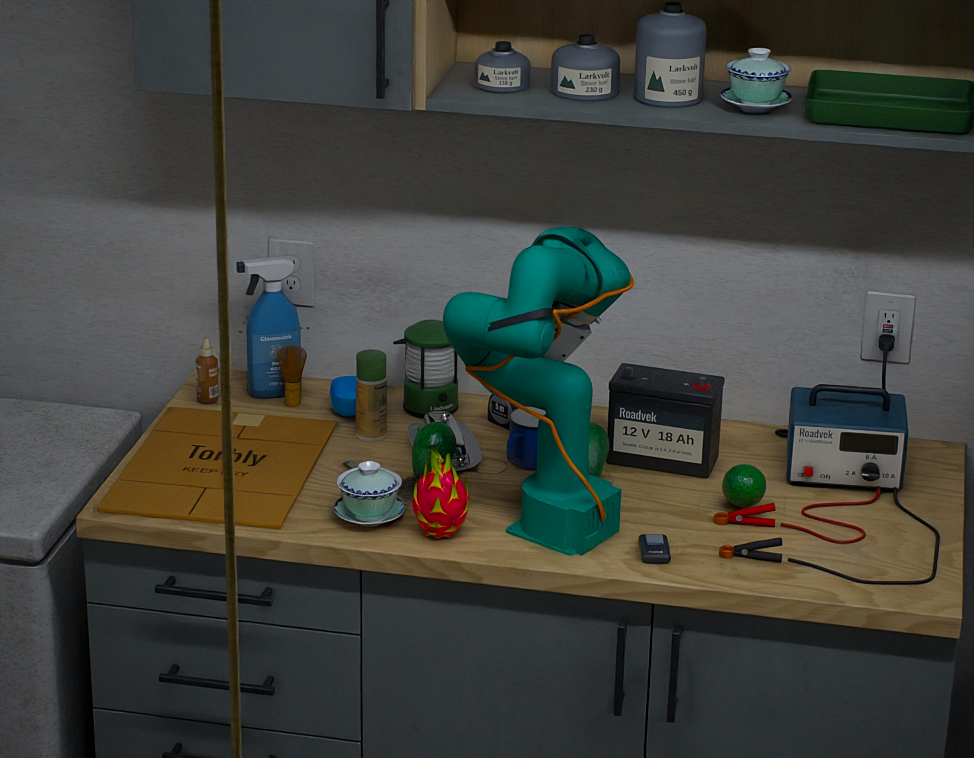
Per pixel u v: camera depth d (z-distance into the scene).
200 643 3.656
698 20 3.562
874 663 3.424
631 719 3.549
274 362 3.984
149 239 4.064
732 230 3.837
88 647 3.915
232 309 4.086
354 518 3.578
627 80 3.709
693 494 3.697
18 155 4.051
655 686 3.517
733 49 3.694
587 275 3.368
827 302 3.853
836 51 3.661
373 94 3.580
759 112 3.548
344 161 3.930
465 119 3.855
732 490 3.588
